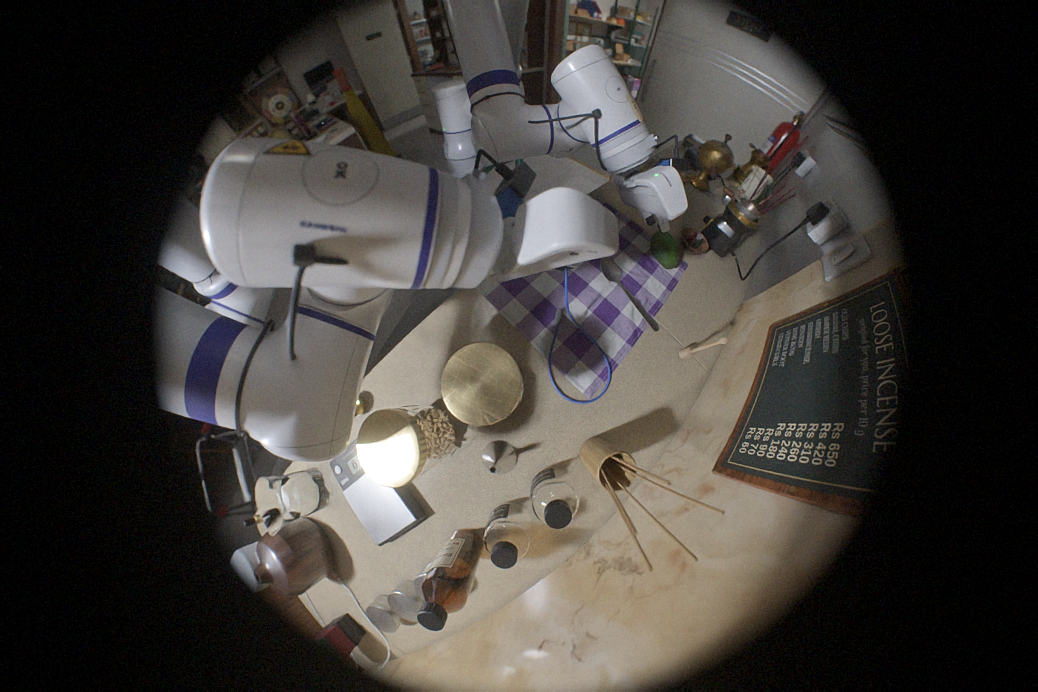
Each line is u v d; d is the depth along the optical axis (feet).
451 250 0.430
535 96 4.711
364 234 0.302
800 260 0.790
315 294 0.431
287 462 3.042
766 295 0.982
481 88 0.753
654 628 0.244
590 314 1.222
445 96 1.553
